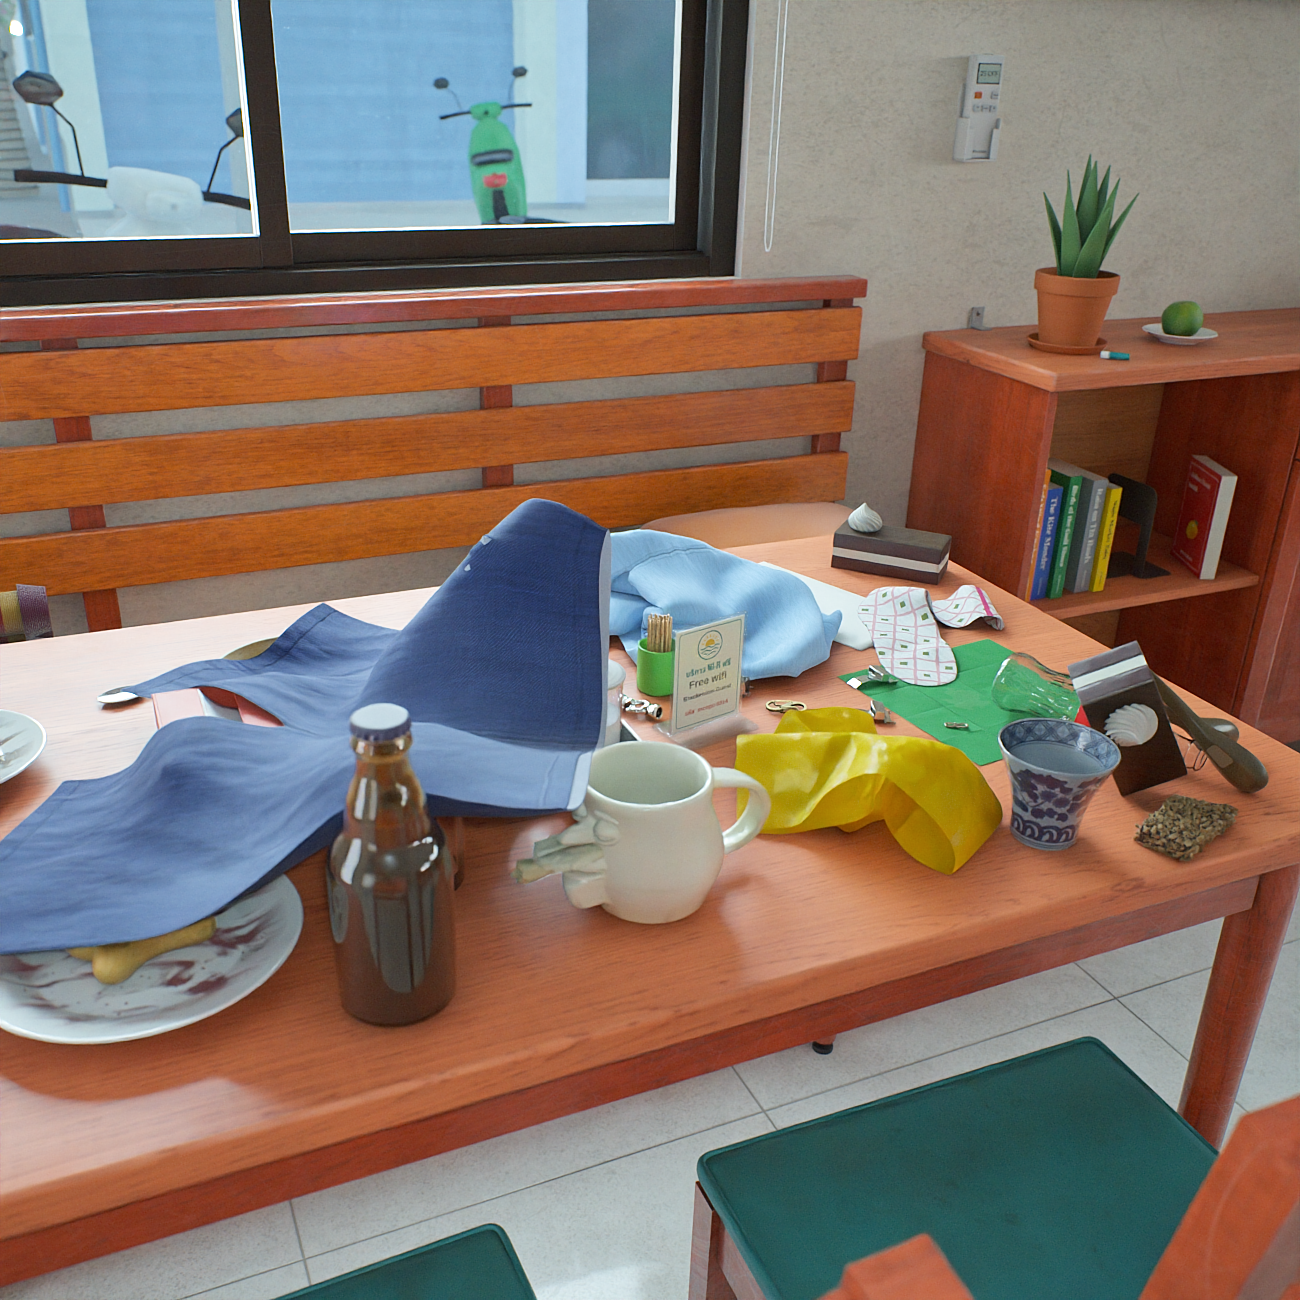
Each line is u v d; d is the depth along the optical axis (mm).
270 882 833
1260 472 2286
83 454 1681
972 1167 1042
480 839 919
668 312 1992
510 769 826
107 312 1625
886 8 1941
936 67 2013
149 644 1203
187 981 758
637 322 1924
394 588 1987
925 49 1993
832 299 2064
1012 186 2155
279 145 1710
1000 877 893
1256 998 1077
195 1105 681
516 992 770
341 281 1796
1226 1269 504
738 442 2135
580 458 2029
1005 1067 1149
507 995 767
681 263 1991
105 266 1682
